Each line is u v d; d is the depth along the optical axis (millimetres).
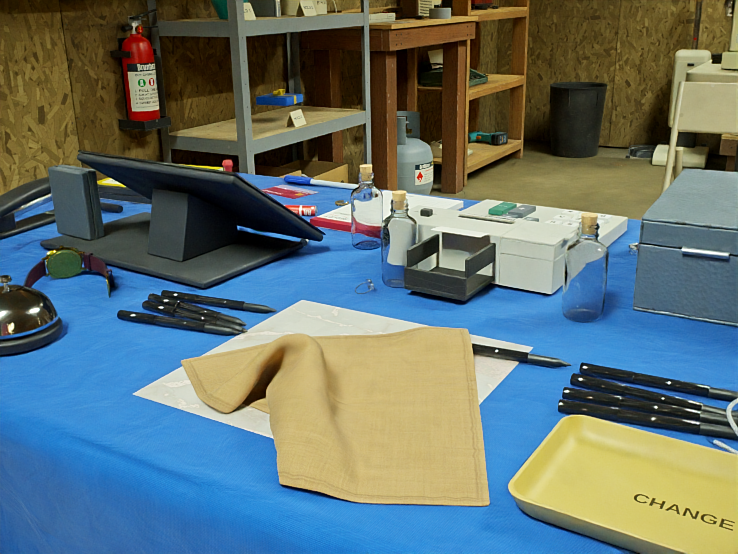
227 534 521
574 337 737
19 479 635
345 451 540
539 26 5461
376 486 521
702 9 4929
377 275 907
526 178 4661
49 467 605
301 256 977
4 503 663
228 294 859
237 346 732
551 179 4624
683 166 4854
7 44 2444
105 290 879
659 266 768
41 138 2598
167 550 560
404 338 727
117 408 628
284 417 557
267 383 645
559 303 816
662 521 478
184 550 549
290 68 3626
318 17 3075
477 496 508
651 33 5116
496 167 4959
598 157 5183
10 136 2501
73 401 640
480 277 855
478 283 838
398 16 4133
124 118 2879
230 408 614
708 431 569
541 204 4103
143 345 739
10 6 2433
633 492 506
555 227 866
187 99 3133
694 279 756
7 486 650
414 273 828
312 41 3614
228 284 889
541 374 668
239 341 742
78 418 614
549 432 582
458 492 513
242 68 2744
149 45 2776
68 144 2691
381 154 3649
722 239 733
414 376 665
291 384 580
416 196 1209
